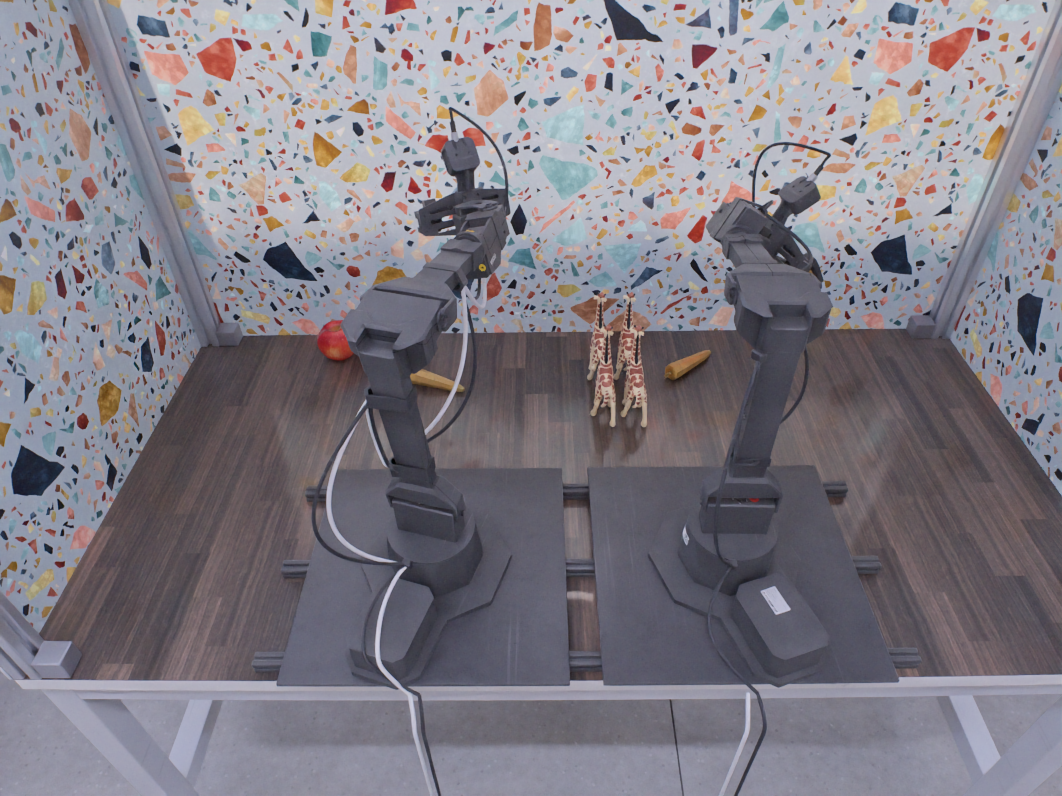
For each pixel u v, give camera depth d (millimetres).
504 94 1222
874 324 1530
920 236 1393
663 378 1423
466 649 963
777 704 1636
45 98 1041
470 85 1212
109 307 1199
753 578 996
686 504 1146
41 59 1032
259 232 1393
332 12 1139
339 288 1476
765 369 811
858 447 1271
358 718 1628
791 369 810
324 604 1019
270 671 967
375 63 1189
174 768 1279
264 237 1400
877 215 1365
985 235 1354
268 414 1362
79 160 1120
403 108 1238
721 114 1242
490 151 1287
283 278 1461
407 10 1137
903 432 1298
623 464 1250
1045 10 1129
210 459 1275
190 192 1339
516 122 1253
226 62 1188
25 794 1509
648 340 1518
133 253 1272
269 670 965
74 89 1107
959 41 1161
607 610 1005
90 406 1145
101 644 1004
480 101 1230
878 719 1605
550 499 1159
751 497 949
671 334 1532
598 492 1168
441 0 1127
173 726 1618
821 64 1187
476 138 1272
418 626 930
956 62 1183
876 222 1374
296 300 1496
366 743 1586
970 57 1177
